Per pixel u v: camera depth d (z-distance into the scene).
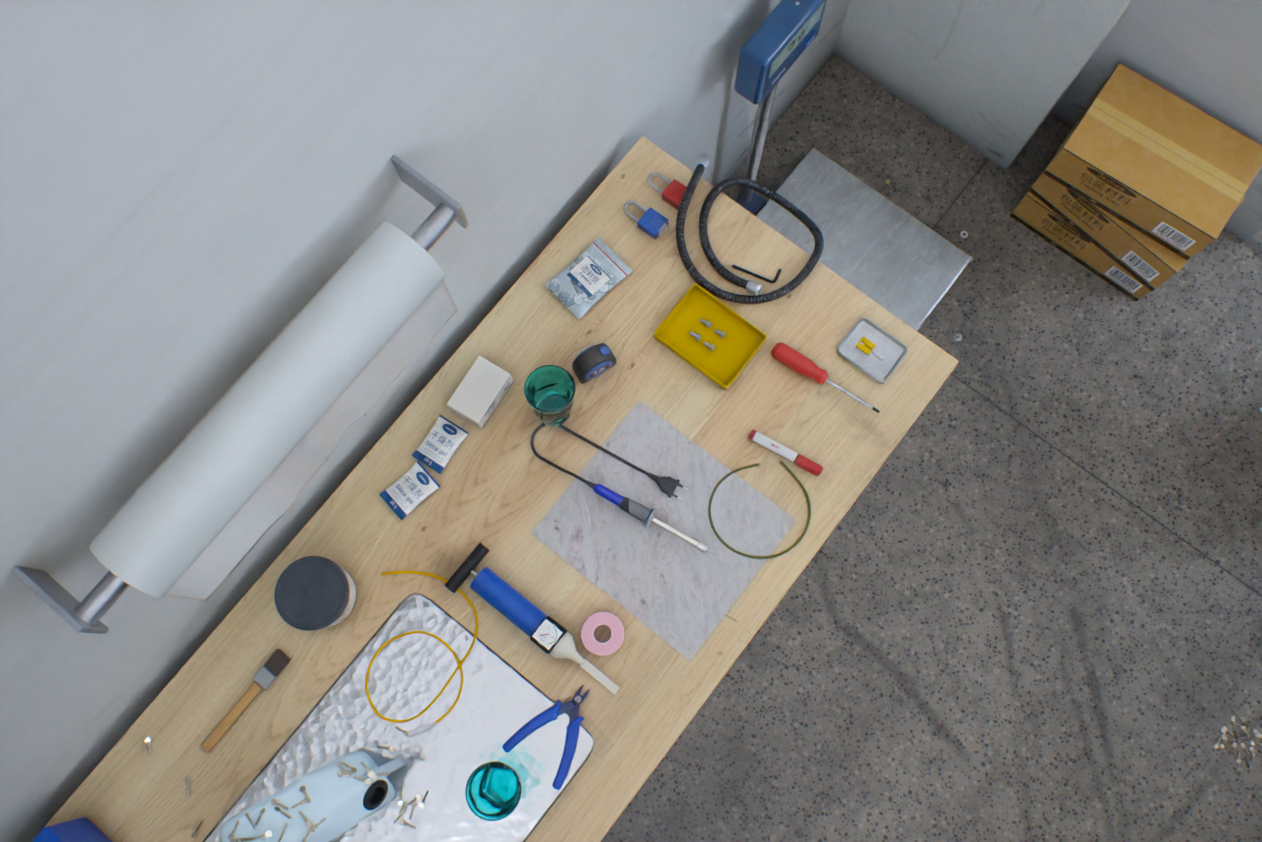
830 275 1.835
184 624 1.664
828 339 1.807
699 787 2.467
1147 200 2.400
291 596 1.628
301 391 1.192
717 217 1.863
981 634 2.545
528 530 1.733
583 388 1.790
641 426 1.772
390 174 1.298
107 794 1.640
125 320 1.045
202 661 1.688
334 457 1.742
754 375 1.793
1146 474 2.635
